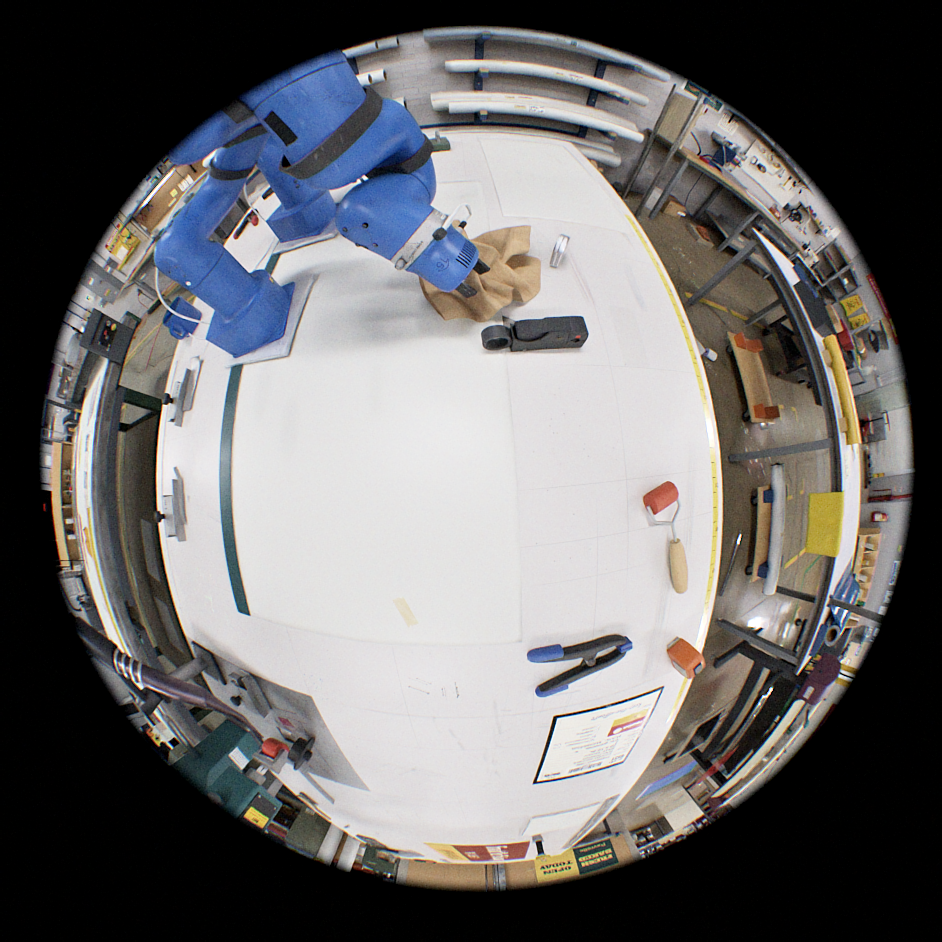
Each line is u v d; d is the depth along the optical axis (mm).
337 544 318
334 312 351
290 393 338
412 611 311
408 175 155
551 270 363
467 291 268
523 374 343
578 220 380
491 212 378
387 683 298
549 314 353
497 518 325
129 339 427
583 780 262
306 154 71
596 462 333
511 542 322
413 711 293
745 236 1144
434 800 251
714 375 1265
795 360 1083
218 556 310
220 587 304
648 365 349
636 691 296
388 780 261
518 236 312
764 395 1133
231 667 283
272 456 328
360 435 333
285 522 320
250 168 93
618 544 323
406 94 511
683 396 345
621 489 330
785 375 1305
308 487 325
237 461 327
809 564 1125
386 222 171
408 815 230
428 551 320
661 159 908
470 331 348
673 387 346
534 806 246
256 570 311
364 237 183
